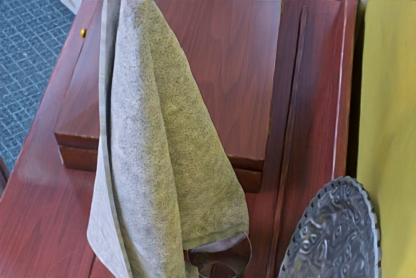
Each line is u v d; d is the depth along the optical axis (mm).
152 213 514
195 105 516
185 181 590
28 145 870
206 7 904
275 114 909
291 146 879
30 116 2003
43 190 832
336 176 766
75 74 830
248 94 818
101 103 458
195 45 863
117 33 437
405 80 589
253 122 794
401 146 562
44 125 889
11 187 833
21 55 2143
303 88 936
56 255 782
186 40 868
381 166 642
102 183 534
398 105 603
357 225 650
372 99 764
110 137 486
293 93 922
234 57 853
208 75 834
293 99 915
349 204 668
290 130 885
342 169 771
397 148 578
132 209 517
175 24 884
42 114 900
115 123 463
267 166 860
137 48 405
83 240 794
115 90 444
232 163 780
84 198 827
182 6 904
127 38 406
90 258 781
